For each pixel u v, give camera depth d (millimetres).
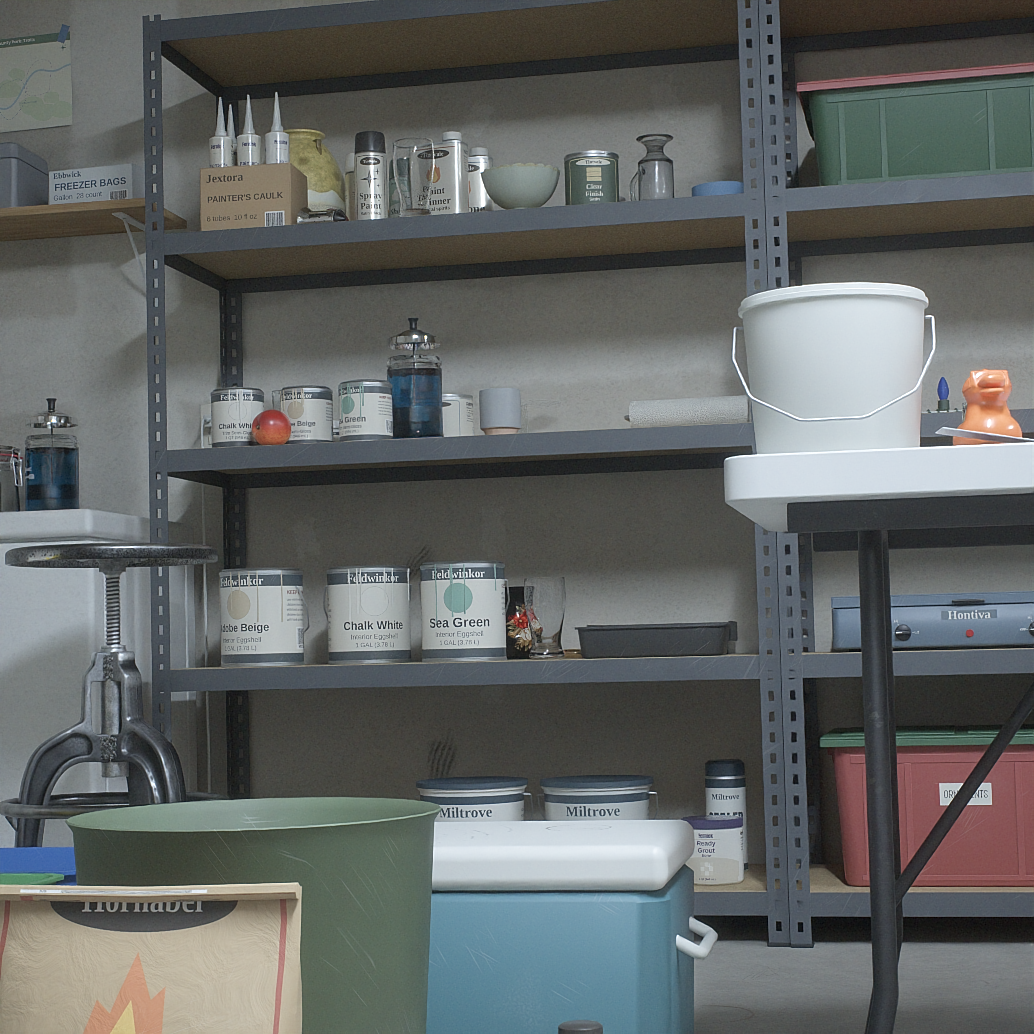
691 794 4141
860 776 3659
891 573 4086
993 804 3608
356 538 4317
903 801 3643
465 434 4161
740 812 3945
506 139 4301
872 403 1993
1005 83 3668
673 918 2100
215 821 1990
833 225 3981
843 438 1991
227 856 1678
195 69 4250
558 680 3738
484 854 2091
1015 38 4098
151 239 3948
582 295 4248
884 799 2006
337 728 4301
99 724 3789
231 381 4379
